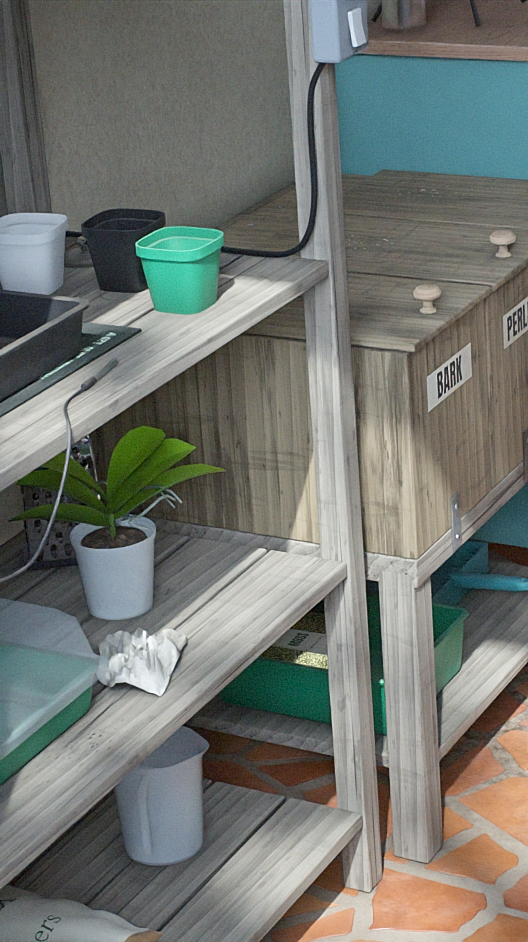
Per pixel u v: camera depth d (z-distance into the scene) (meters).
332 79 2.528
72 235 2.732
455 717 3.071
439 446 2.807
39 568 2.767
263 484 2.862
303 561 2.737
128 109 3.020
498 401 2.956
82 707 2.406
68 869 2.790
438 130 3.422
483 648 3.251
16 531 2.916
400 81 3.423
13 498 2.900
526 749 3.217
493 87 3.352
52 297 2.333
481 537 3.658
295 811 2.877
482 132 3.388
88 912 2.574
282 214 3.265
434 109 3.413
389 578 2.820
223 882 2.739
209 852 2.802
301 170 2.556
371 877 2.906
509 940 2.794
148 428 2.613
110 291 2.529
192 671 2.494
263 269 2.565
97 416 2.194
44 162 2.767
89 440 2.725
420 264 2.961
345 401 2.662
